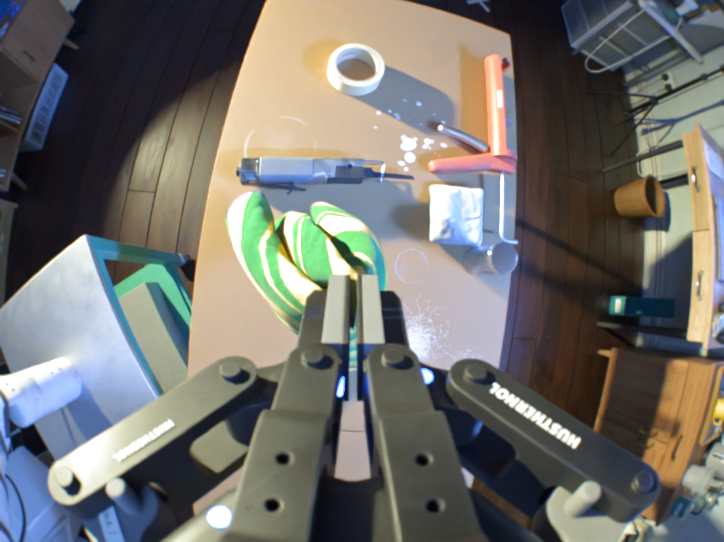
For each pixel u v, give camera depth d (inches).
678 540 29.59
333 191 23.48
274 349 22.55
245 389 2.78
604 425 51.92
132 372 21.77
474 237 24.18
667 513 29.24
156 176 48.22
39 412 14.54
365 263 6.19
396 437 2.21
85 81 45.23
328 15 23.78
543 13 62.46
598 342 60.84
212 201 22.12
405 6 24.93
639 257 63.86
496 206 25.46
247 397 2.83
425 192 24.54
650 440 39.50
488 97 24.46
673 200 55.58
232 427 2.95
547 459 2.21
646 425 41.60
